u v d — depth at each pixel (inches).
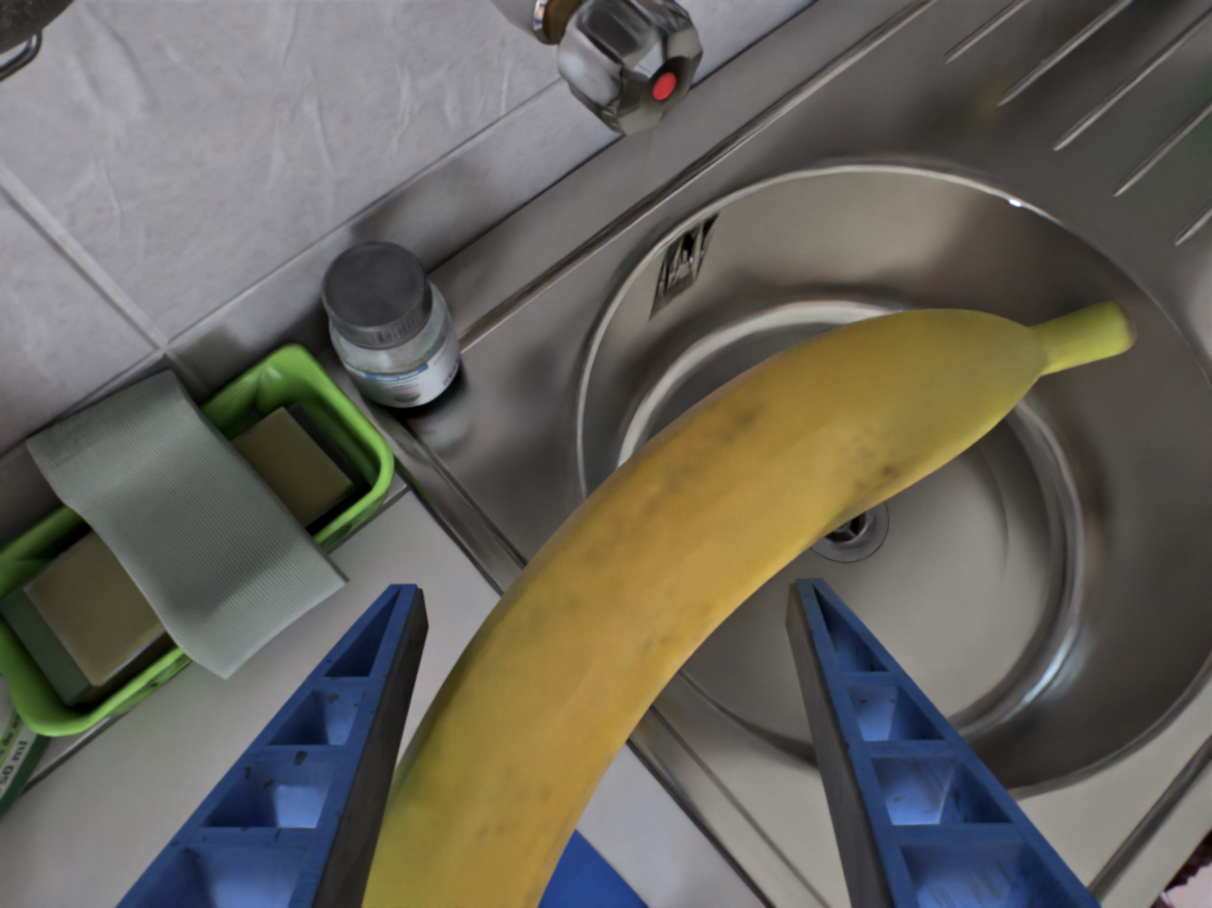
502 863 4.90
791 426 5.39
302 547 15.99
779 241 24.30
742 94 22.30
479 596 17.67
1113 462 23.48
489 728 5.01
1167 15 24.00
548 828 4.99
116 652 15.62
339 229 17.07
